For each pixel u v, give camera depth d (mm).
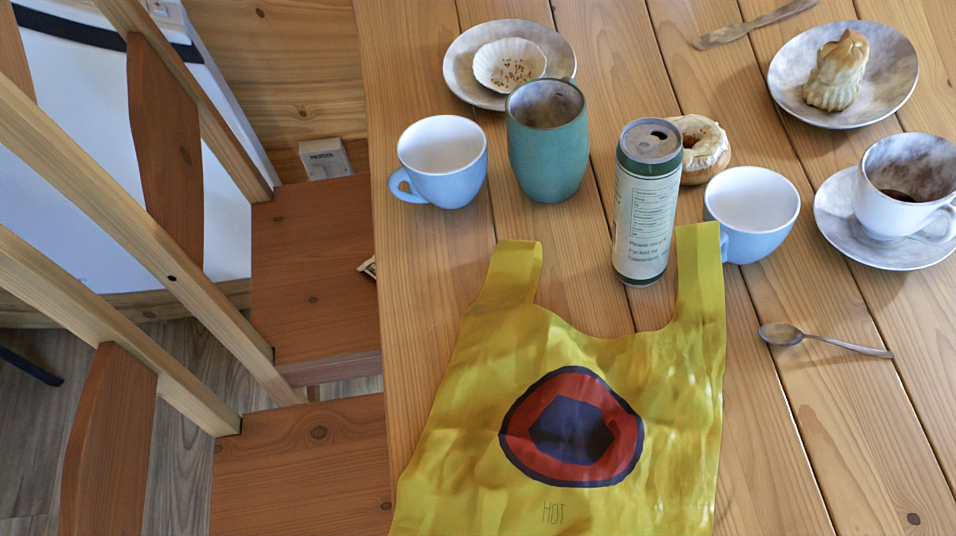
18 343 1562
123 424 708
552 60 768
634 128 518
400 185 700
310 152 1237
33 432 1466
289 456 906
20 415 1484
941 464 551
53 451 1446
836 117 722
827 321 614
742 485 546
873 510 534
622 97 752
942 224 643
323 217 1093
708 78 762
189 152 905
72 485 633
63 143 673
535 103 650
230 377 1520
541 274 645
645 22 805
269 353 969
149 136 828
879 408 574
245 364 958
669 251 654
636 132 517
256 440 917
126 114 1111
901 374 589
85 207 709
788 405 578
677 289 633
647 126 519
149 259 767
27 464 1433
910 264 618
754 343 605
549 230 669
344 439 915
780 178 613
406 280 645
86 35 1043
